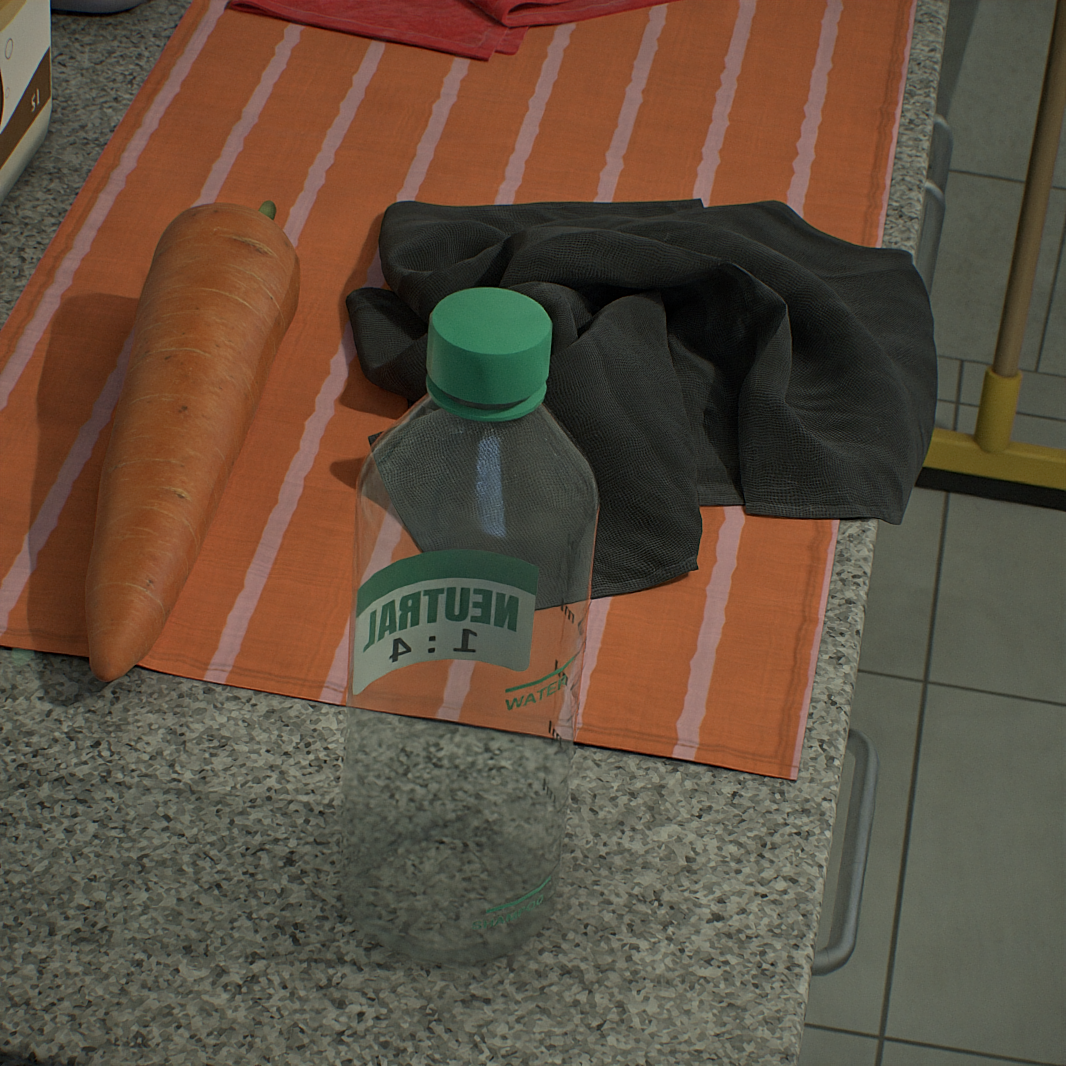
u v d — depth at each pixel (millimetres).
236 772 1033
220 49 1411
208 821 1013
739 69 1428
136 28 1423
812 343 1232
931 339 1271
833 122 1396
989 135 2706
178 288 1155
